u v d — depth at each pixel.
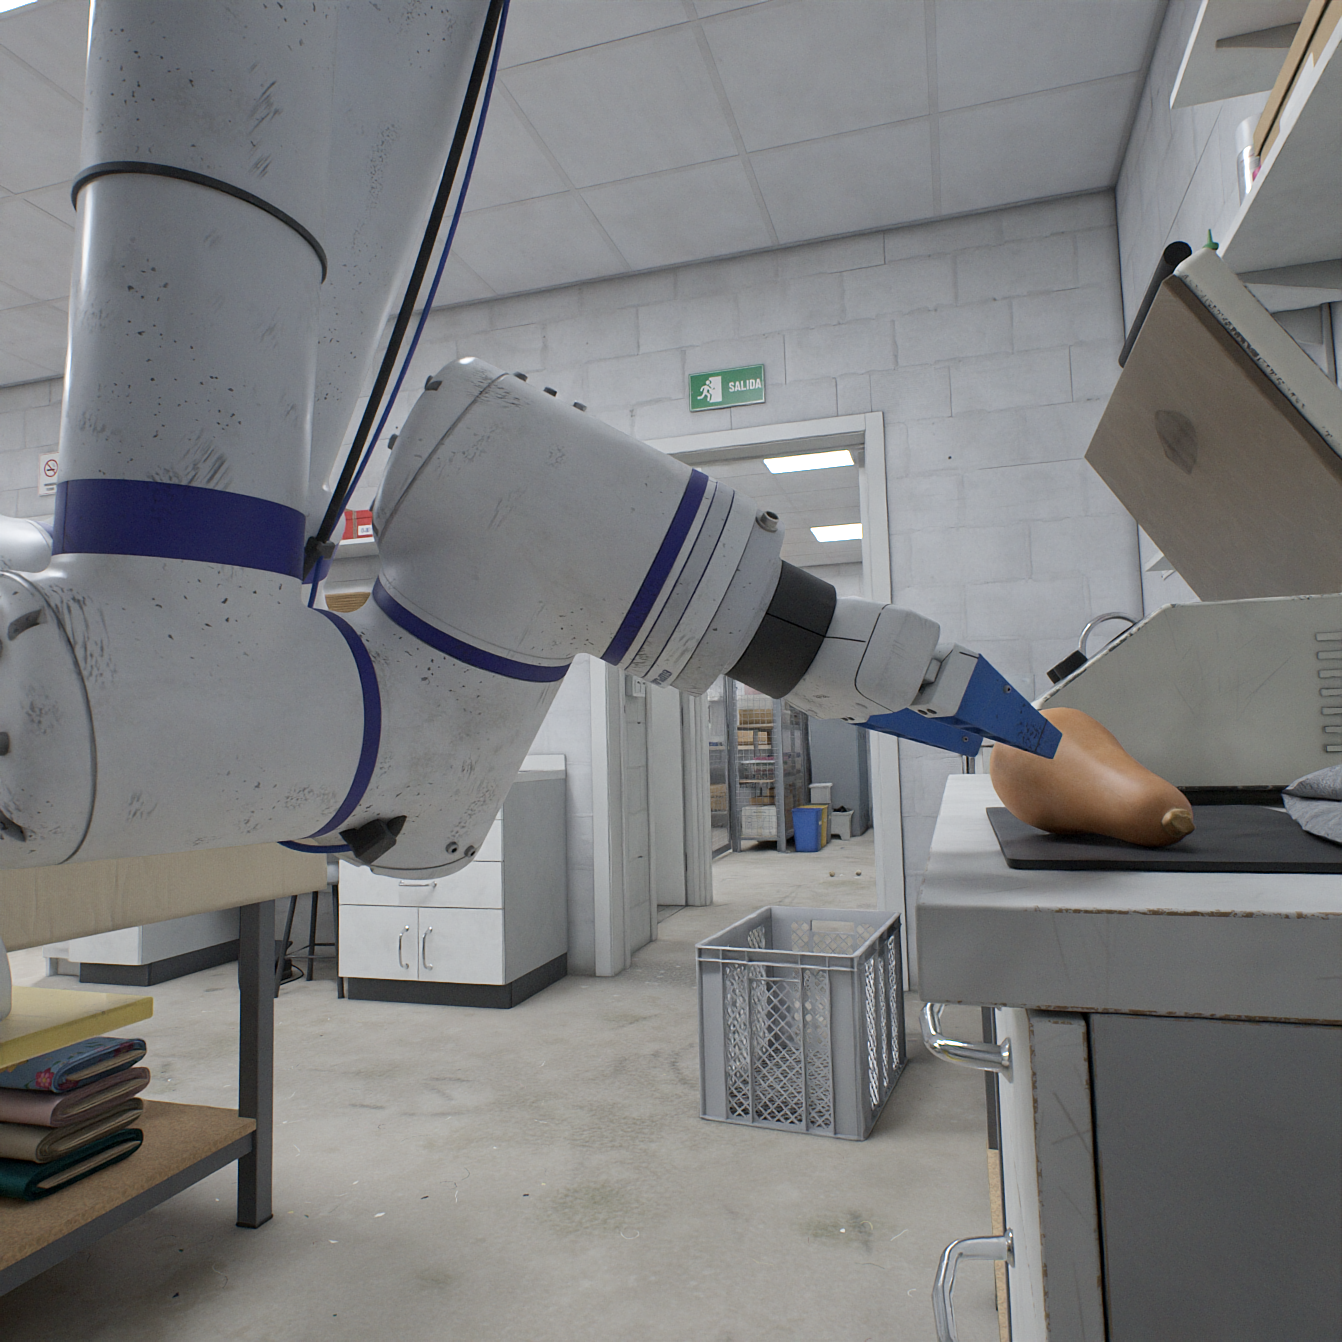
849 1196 1.831
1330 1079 0.287
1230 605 0.734
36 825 0.292
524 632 0.413
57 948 3.860
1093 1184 0.305
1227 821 0.553
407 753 0.398
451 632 0.406
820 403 3.581
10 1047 0.456
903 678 0.403
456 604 0.404
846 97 2.823
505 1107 2.333
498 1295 1.527
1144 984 0.303
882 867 3.592
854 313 3.568
